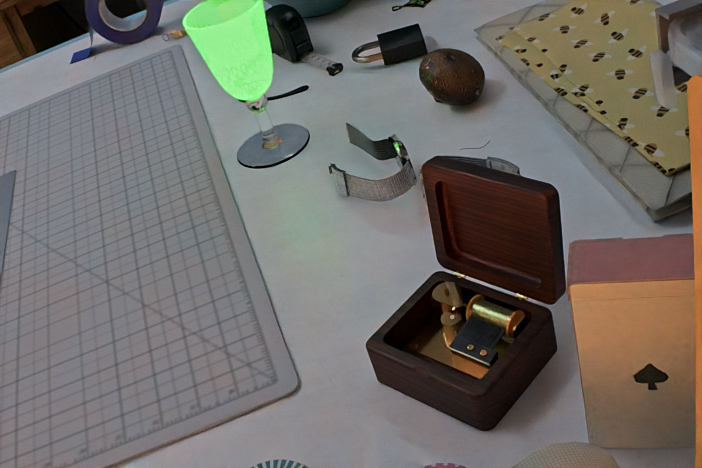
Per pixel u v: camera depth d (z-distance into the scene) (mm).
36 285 704
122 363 597
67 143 897
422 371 481
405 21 905
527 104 716
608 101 638
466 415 473
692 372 391
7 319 678
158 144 836
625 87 645
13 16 2101
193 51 1000
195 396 553
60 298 680
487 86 756
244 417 531
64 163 863
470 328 497
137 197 768
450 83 714
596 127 630
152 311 634
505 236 497
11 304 693
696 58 444
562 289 486
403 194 665
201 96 899
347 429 501
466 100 724
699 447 328
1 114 1024
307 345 566
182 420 539
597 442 439
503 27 788
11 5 2031
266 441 511
